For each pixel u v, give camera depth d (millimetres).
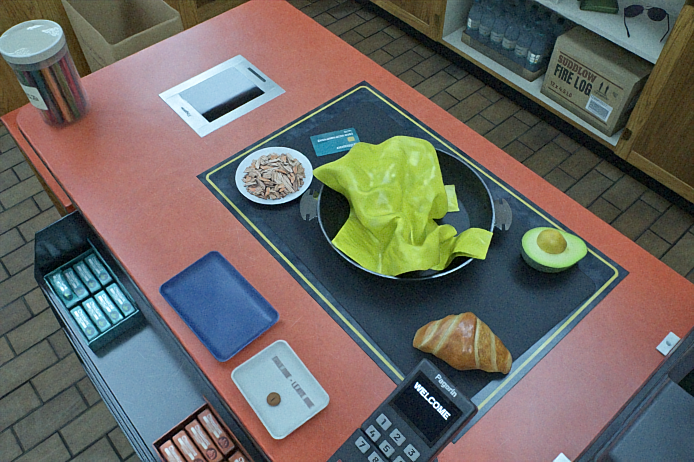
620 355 830
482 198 966
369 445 644
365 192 899
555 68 2263
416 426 636
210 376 818
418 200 921
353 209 978
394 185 921
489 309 874
